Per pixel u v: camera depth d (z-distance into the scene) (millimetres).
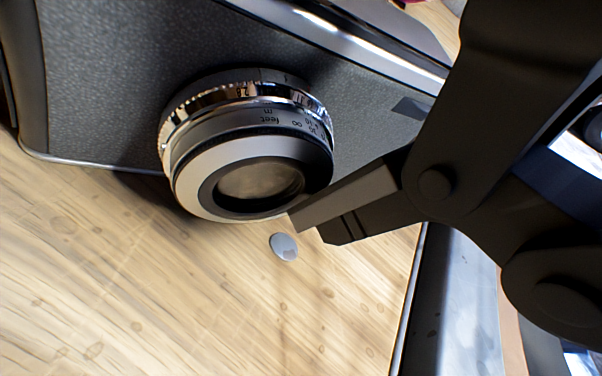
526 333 311
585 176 51
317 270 116
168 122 75
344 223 74
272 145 70
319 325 105
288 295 105
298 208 78
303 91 76
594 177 51
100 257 83
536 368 290
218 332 88
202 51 71
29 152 87
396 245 148
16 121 84
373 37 78
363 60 82
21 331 71
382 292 127
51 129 81
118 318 78
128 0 61
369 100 95
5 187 83
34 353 70
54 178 88
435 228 197
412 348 139
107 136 85
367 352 109
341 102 93
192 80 75
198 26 66
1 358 68
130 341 77
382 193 58
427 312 147
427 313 147
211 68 75
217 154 69
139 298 83
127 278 84
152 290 85
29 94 74
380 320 119
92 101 76
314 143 74
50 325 73
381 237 145
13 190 83
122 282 83
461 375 125
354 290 120
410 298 134
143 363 76
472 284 162
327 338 104
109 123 82
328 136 82
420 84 94
